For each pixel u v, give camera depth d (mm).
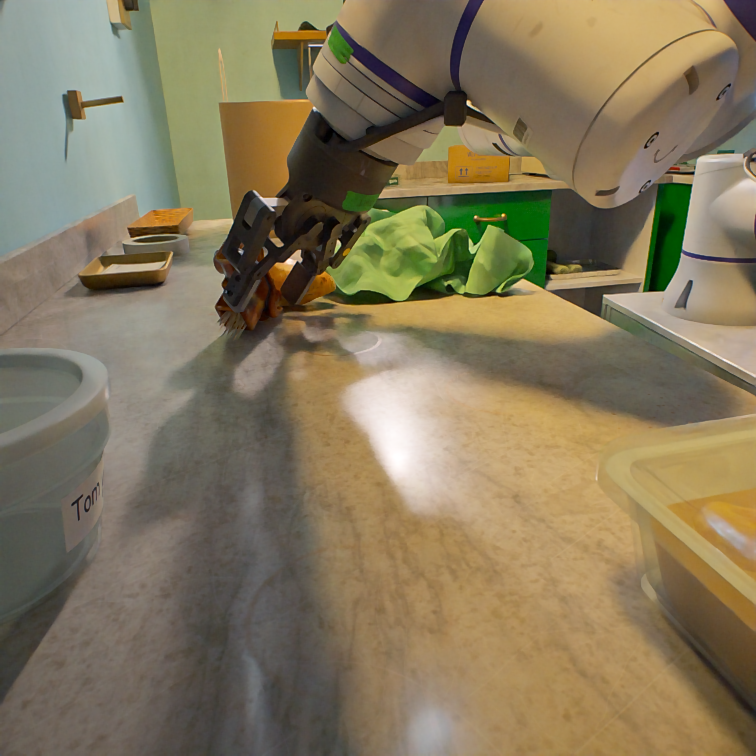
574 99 301
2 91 646
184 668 192
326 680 186
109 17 1250
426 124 376
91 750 167
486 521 259
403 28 356
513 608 212
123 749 167
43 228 726
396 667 190
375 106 381
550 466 300
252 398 390
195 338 513
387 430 342
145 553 246
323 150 414
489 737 167
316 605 216
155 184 1620
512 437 329
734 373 891
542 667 188
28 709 180
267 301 530
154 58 1868
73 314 598
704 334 1023
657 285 2282
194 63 1982
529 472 295
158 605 218
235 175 966
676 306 1126
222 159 2108
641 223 2150
